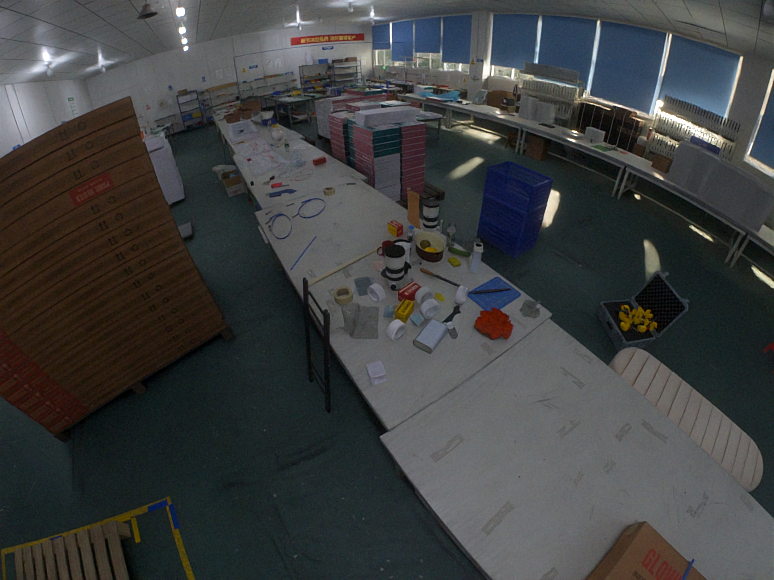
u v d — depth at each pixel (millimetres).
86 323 1438
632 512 821
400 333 1603
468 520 915
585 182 5181
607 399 1251
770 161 3169
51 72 3121
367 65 13468
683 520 719
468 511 942
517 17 6719
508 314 1716
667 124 4573
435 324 1599
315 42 11414
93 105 7450
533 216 3014
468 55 8888
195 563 1102
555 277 3046
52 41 2156
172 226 1689
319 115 6627
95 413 1736
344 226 2465
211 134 9181
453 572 1190
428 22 9442
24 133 3313
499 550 813
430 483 1038
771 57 2045
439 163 5579
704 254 3429
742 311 2481
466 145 6574
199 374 2164
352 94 6496
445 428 1219
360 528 1401
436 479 1049
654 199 4855
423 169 4011
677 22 3114
